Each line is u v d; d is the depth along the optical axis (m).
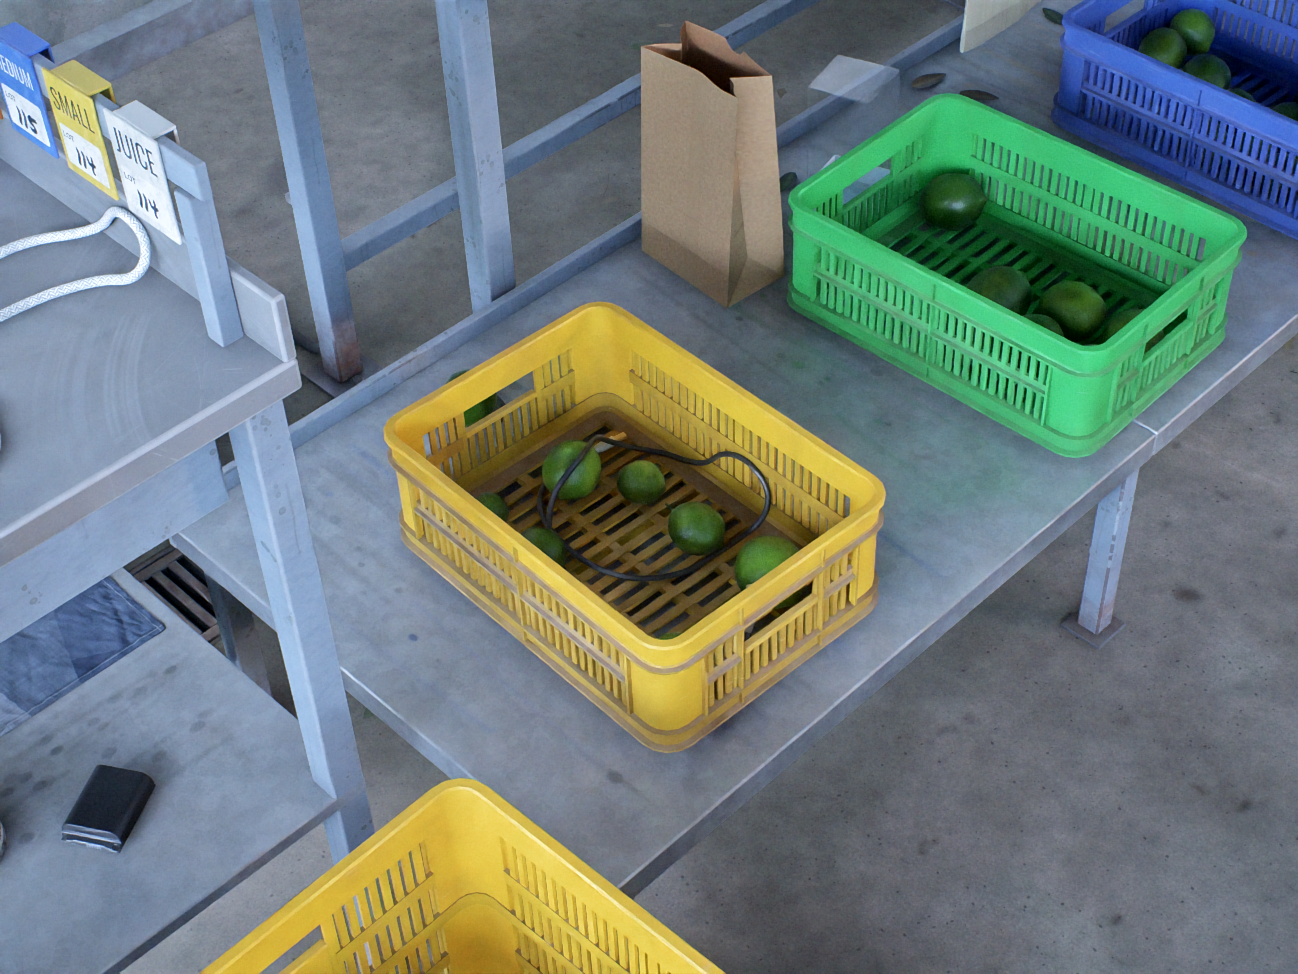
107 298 1.540
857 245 2.133
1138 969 2.017
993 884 2.098
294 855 2.155
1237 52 2.612
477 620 1.948
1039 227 2.326
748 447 1.980
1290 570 2.413
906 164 2.332
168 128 1.406
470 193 2.208
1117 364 2.007
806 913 2.079
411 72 3.302
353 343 2.694
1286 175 2.300
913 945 2.047
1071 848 2.128
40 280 1.560
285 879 2.132
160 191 1.428
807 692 1.867
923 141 2.334
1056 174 2.266
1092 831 2.143
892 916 2.073
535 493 2.069
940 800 2.179
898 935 2.056
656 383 2.198
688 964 1.479
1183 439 2.589
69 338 1.506
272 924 1.511
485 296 2.303
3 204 1.637
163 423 1.431
